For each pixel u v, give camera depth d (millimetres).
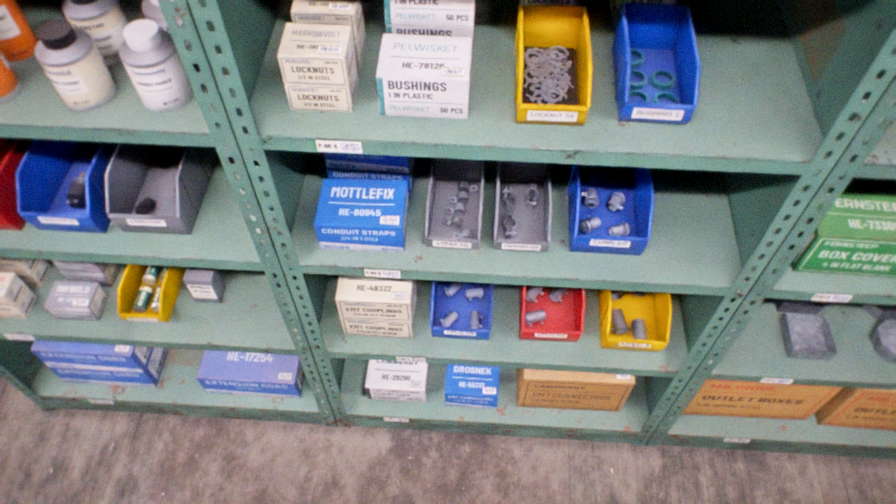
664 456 2052
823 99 1087
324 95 1083
